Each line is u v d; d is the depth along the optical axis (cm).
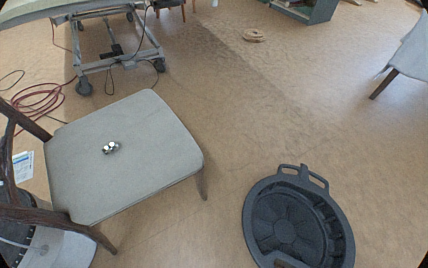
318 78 164.6
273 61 182.6
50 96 145.4
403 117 134.5
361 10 285.0
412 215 90.1
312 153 113.5
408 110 139.5
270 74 168.1
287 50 197.2
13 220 32.6
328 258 76.5
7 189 36.6
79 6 64.1
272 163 108.7
